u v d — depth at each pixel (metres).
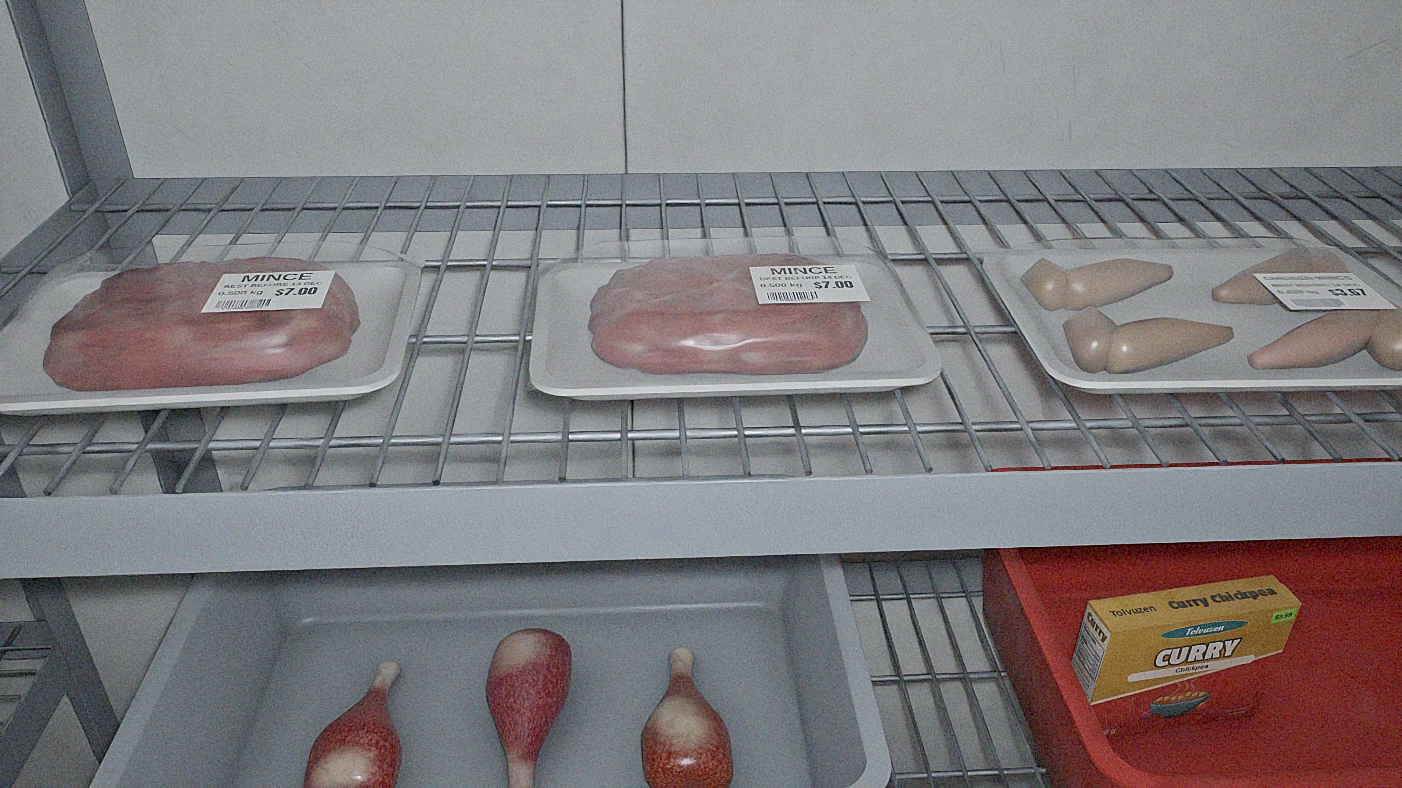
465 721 0.914
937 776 0.887
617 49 0.821
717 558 1.011
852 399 1.006
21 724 0.933
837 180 0.880
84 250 0.823
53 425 0.967
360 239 0.890
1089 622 0.863
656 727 0.847
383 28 0.802
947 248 0.928
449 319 0.935
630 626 1.012
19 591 1.066
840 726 0.792
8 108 0.816
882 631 1.170
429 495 0.512
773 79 0.840
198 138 0.837
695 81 0.837
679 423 0.559
